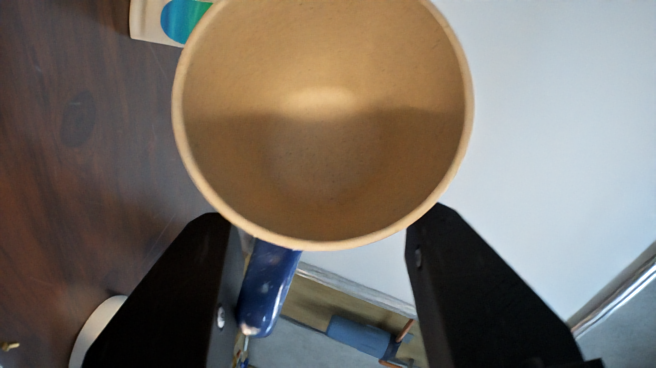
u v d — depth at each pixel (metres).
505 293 0.120
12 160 0.324
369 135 0.235
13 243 0.355
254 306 0.136
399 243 1.174
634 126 0.749
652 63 0.661
